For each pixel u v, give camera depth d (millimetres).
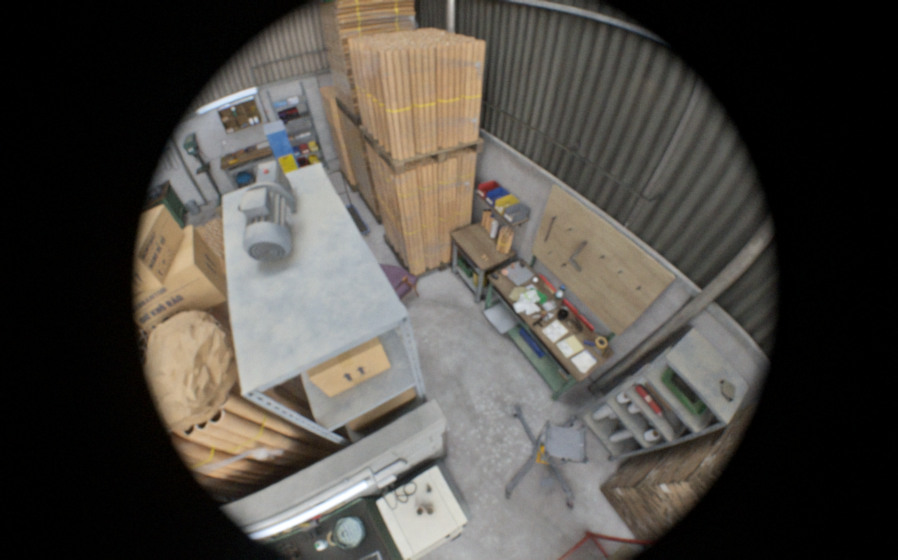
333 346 773
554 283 3270
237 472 1237
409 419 1366
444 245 4021
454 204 3539
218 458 1059
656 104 1582
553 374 3227
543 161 2646
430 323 3814
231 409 952
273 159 5192
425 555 2294
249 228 836
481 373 3410
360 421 1607
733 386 1572
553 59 2050
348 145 4655
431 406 1407
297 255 980
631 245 2104
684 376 1678
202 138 4556
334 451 1918
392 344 1398
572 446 2264
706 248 1704
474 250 3563
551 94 2237
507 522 2483
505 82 2592
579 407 3178
